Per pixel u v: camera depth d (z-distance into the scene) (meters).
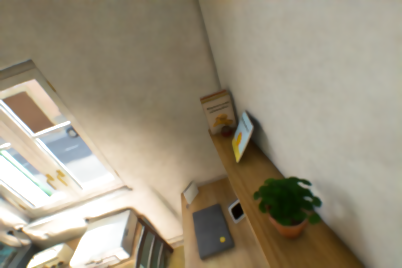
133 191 1.546
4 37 0.930
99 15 0.938
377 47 0.212
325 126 0.343
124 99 1.163
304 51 0.327
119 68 1.071
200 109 1.270
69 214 1.568
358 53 0.235
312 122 0.377
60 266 1.478
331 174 0.378
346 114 0.286
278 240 0.474
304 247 0.443
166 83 1.152
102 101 1.149
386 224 0.290
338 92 0.286
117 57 1.042
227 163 0.808
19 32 0.929
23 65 1.044
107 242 1.341
